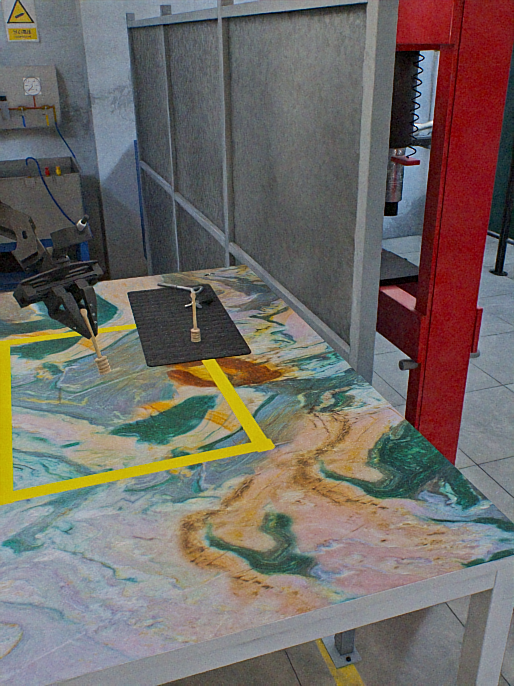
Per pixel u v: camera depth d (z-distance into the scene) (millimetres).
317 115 1442
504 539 863
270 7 1553
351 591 786
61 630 741
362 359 1391
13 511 929
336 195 1411
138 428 1122
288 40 1531
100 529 892
